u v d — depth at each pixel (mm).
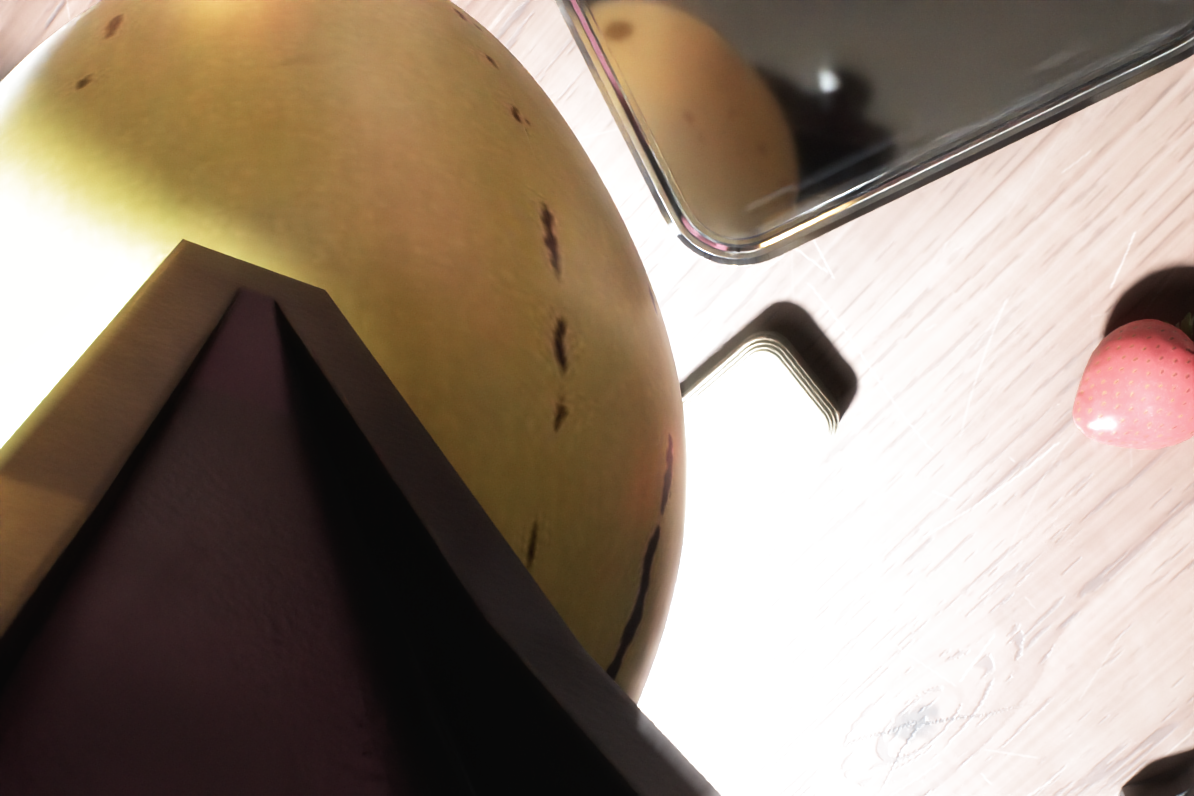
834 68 264
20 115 122
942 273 303
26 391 105
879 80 263
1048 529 311
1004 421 307
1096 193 295
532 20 305
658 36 267
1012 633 317
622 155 308
